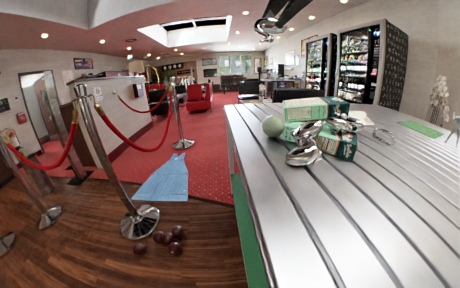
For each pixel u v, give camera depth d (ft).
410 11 2.572
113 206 3.017
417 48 3.101
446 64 1.868
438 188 0.354
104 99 4.803
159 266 1.846
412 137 1.004
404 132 1.162
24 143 4.525
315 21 10.248
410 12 2.601
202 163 5.014
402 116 1.918
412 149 0.785
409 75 4.041
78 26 5.480
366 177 0.621
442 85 1.811
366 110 2.247
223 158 5.267
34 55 4.401
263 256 0.399
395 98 4.522
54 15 3.282
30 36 2.925
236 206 2.358
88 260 1.556
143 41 13.621
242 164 0.867
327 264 0.322
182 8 8.170
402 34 3.127
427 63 2.839
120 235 2.287
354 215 0.437
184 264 1.942
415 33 2.881
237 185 2.861
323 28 9.934
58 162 1.667
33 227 1.549
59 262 1.222
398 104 4.680
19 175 1.375
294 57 16.520
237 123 1.614
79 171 3.791
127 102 6.590
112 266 1.627
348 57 6.291
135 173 4.476
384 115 1.932
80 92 1.388
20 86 3.802
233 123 1.621
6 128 2.937
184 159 5.308
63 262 1.269
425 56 2.825
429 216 0.268
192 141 6.538
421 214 0.300
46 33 3.846
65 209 2.520
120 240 2.177
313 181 0.670
